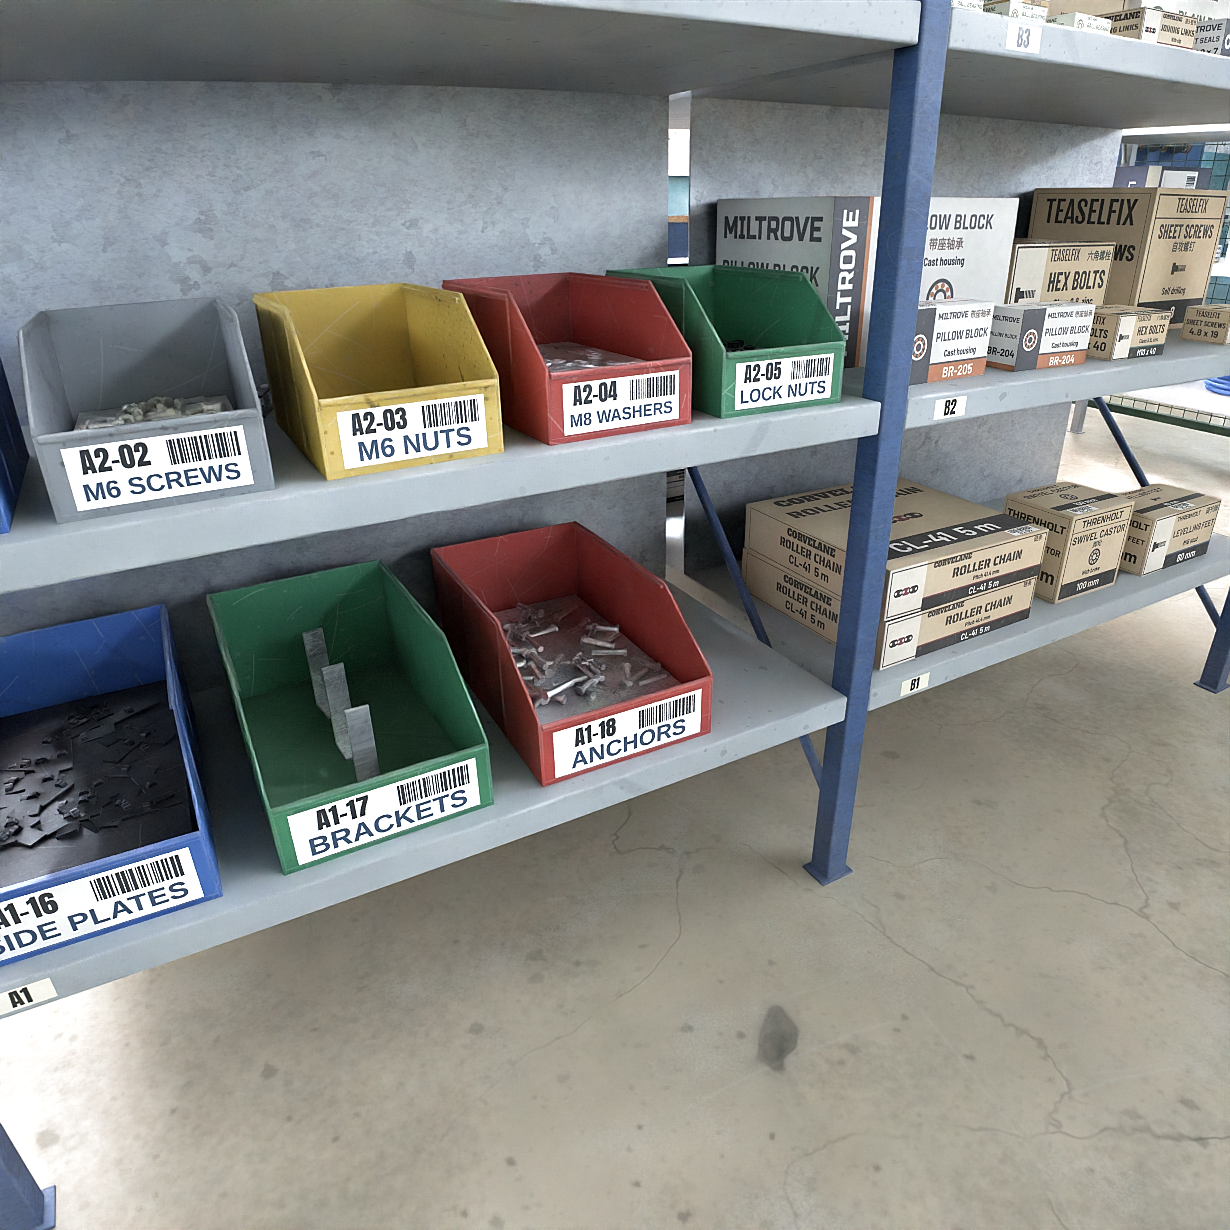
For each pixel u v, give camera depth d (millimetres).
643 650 1078
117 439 577
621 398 756
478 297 800
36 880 662
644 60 814
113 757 835
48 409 631
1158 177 2647
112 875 691
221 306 725
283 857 765
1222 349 1201
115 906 703
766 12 660
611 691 973
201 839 719
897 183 799
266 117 877
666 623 1005
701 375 833
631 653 1035
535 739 872
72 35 600
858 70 883
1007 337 1029
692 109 1100
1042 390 1000
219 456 612
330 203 939
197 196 875
